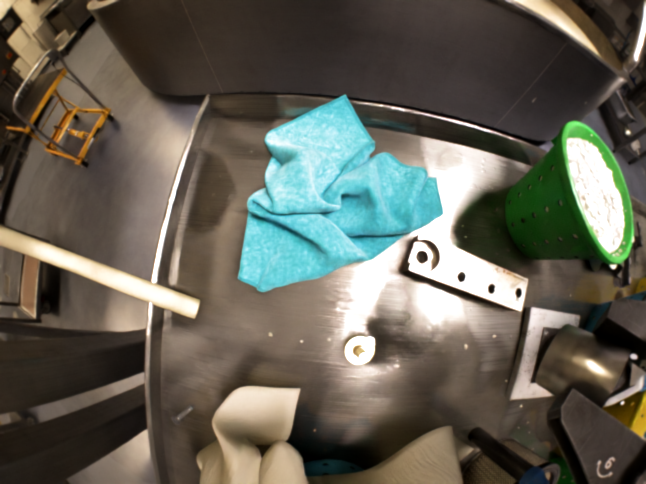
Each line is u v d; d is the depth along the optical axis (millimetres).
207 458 172
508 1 465
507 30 589
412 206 302
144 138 1327
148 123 1354
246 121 363
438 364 290
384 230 297
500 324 300
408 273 311
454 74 907
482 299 295
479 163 354
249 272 304
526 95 867
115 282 247
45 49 1477
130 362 284
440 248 295
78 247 1170
